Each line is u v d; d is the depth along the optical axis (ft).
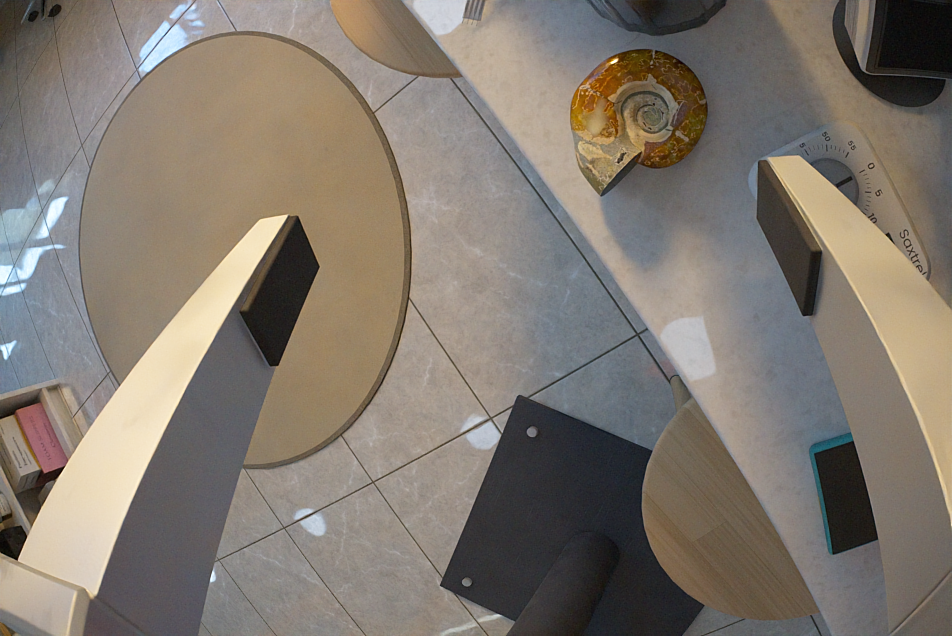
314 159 4.058
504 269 3.719
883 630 0.938
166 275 4.722
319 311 4.211
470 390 3.912
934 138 0.817
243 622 5.143
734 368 1.010
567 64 1.032
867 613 0.954
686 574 2.063
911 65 0.684
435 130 3.742
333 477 4.408
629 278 1.053
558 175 1.069
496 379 3.839
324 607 4.689
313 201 4.105
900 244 0.818
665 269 1.029
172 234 4.637
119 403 0.301
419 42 2.129
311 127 4.033
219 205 4.412
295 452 4.481
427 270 3.896
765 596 1.964
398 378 4.083
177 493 0.279
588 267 3.540
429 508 4.155
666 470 2.042
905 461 0.213
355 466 4.319
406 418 4.108
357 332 4.125
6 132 5.758
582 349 3.622
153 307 4.834
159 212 4.665
